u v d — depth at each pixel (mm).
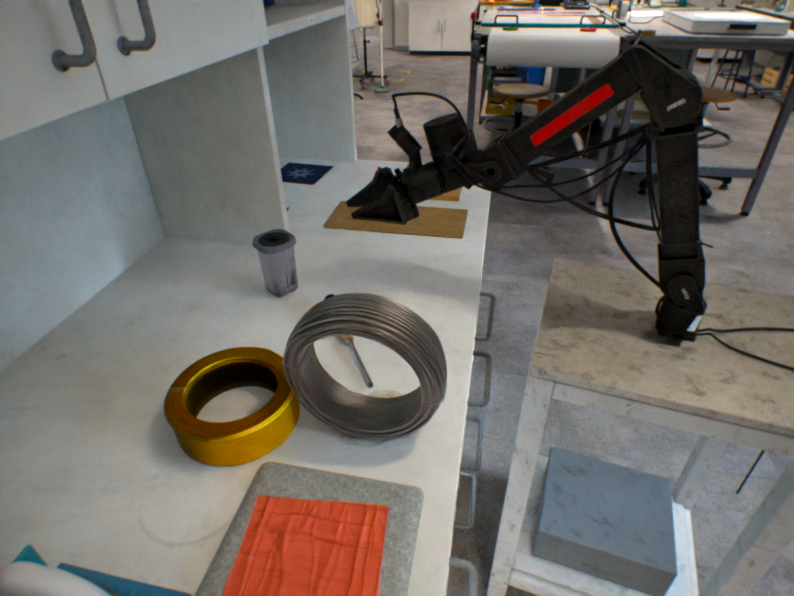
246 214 1029
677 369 728
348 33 1306
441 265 981
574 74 4104
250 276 960
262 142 932
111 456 614
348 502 543
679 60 3894
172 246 1068
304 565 486
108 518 545
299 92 1410
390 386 707
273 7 1237
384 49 8171
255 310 867
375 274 958
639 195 3065
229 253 1037
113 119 917
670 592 1016
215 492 570
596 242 2573
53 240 815
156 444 629
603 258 2437
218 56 693
